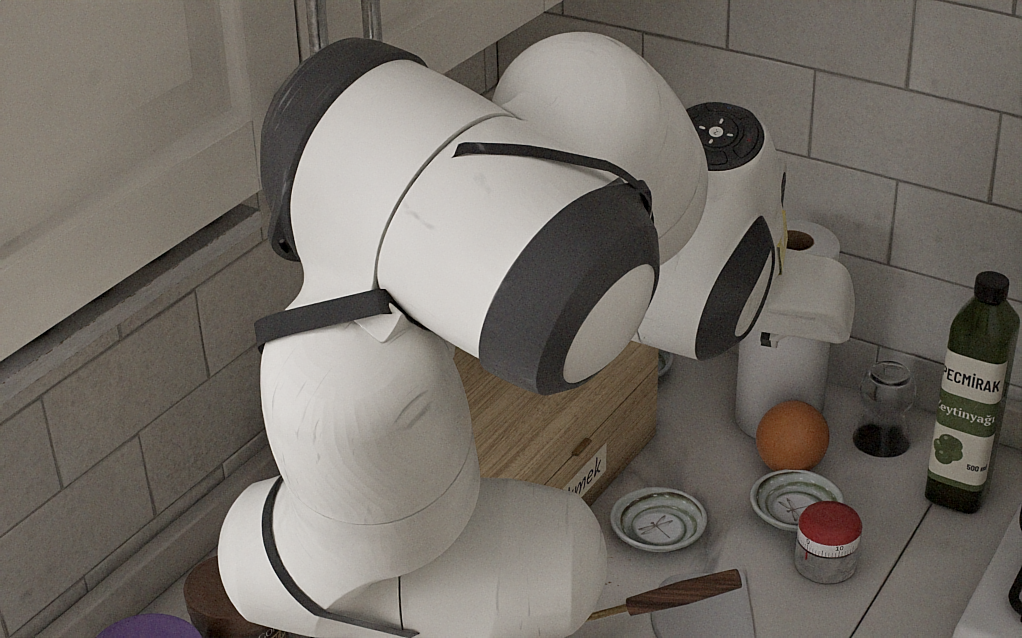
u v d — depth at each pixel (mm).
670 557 1520
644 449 1669
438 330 751
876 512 1566
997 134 1513
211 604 1354
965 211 1572
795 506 1566
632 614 1300
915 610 1441
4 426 1278
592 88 790
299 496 833
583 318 707
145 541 1485
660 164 819
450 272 720
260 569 974
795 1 1565
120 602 1436
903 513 1563
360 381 752
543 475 1470
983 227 1569
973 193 1557
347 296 755
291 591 959
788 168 1666
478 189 719
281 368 764
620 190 744
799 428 1577
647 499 1574
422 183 725
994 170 1534
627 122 791
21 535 1330
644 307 741
